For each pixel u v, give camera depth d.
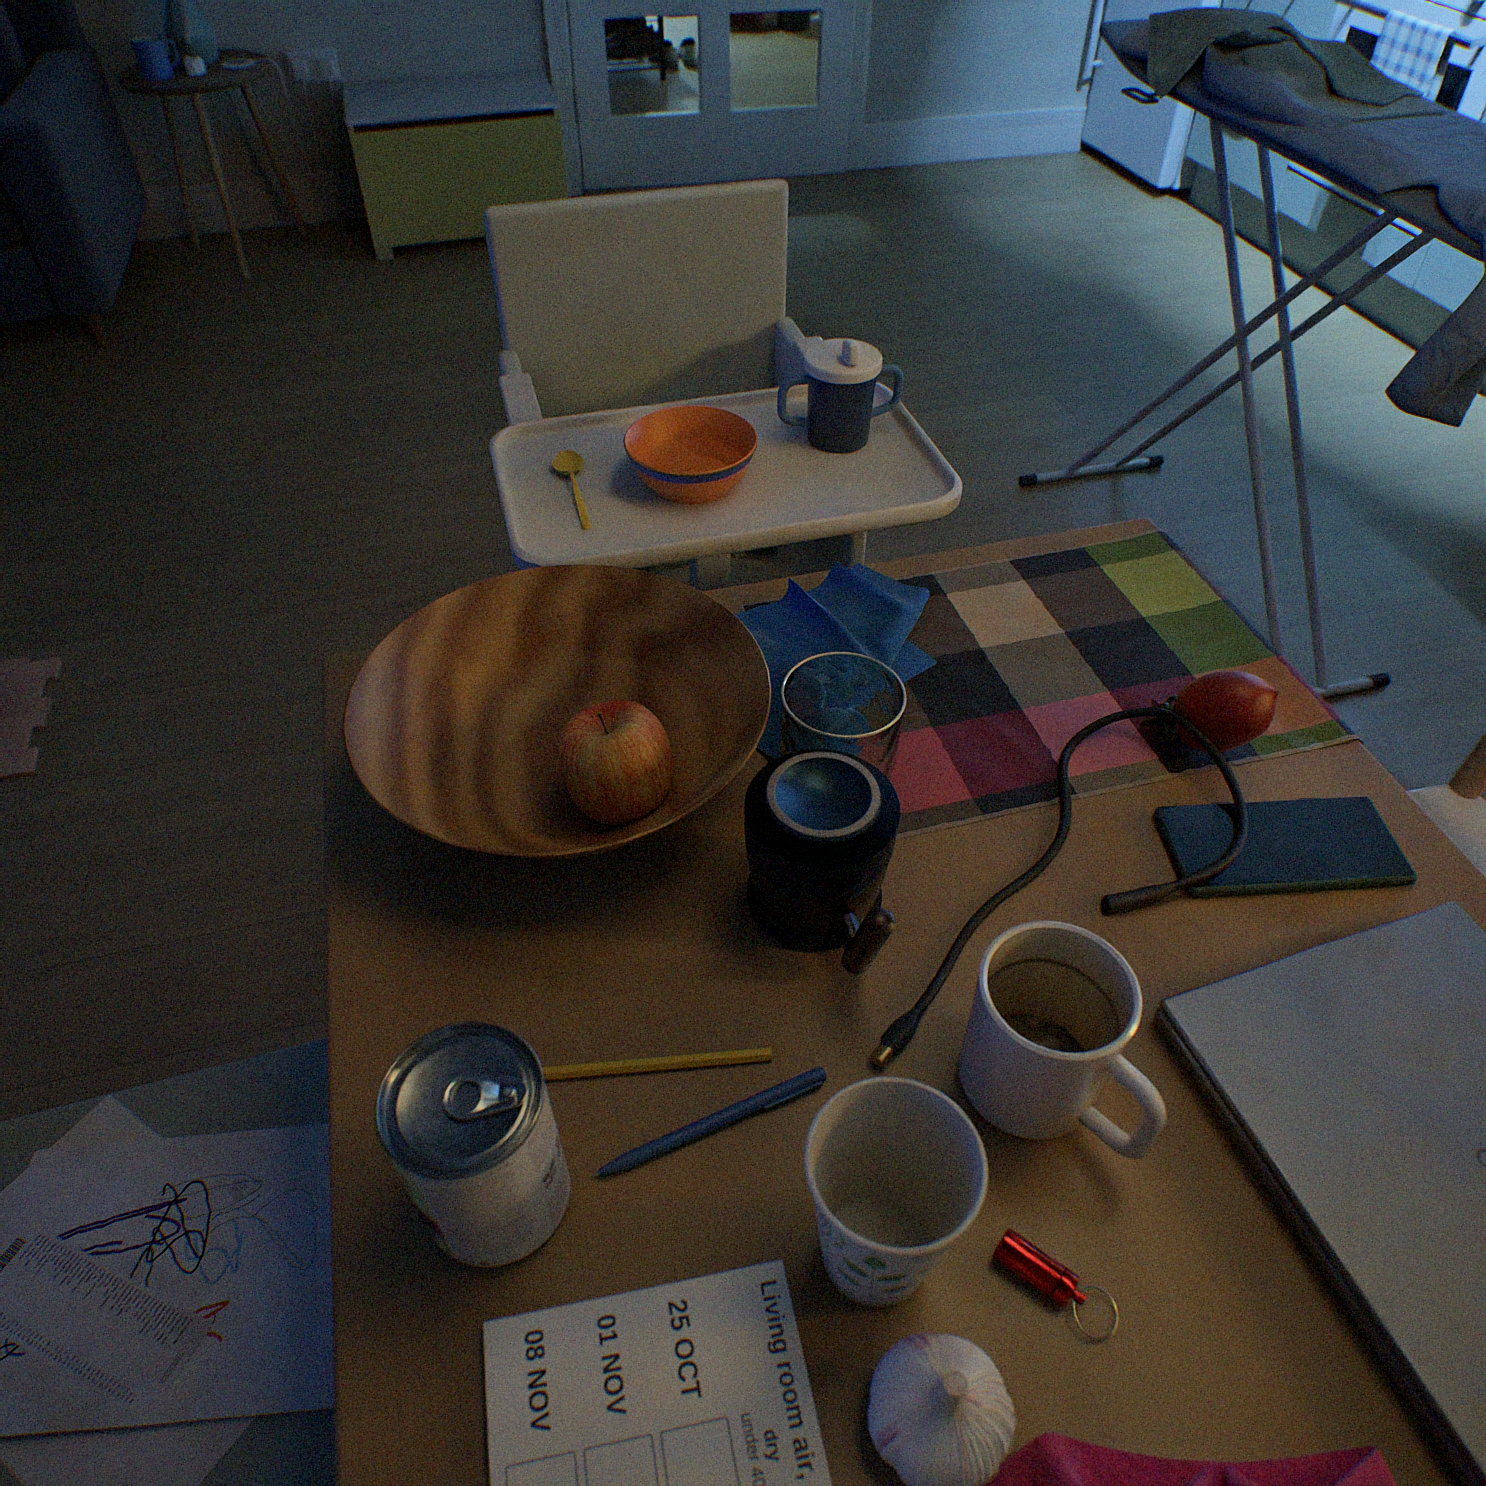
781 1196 0.575
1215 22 1.703
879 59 3.699
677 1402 0.500
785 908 0.659
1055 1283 0.529
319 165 3.461
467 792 0.755
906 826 0.756
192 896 1.623
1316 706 0.838
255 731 1.871
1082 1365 0.517
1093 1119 0.579
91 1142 0.888
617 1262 0.551
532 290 1.218
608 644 0.832
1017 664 0.876
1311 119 1.458
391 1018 0.649
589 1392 0.503
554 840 0.729
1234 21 1.706
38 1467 0.724
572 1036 0.642
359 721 0.718
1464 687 1.960
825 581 0.943
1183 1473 0.483
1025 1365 0.517
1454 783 1.167
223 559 2.224
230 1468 0.727
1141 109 3.677
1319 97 1.610
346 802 0.771
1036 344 2.922
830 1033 0.644
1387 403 2.709
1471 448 2.558
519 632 0.824
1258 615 2.104
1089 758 0.802
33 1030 1.462
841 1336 0.527
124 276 3.248
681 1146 0.595
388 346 2.906
